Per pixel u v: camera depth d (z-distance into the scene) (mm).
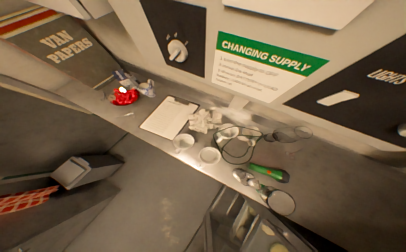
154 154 1331
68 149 918
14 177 744
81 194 907
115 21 354
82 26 475
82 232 1038
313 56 148
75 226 838
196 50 228
